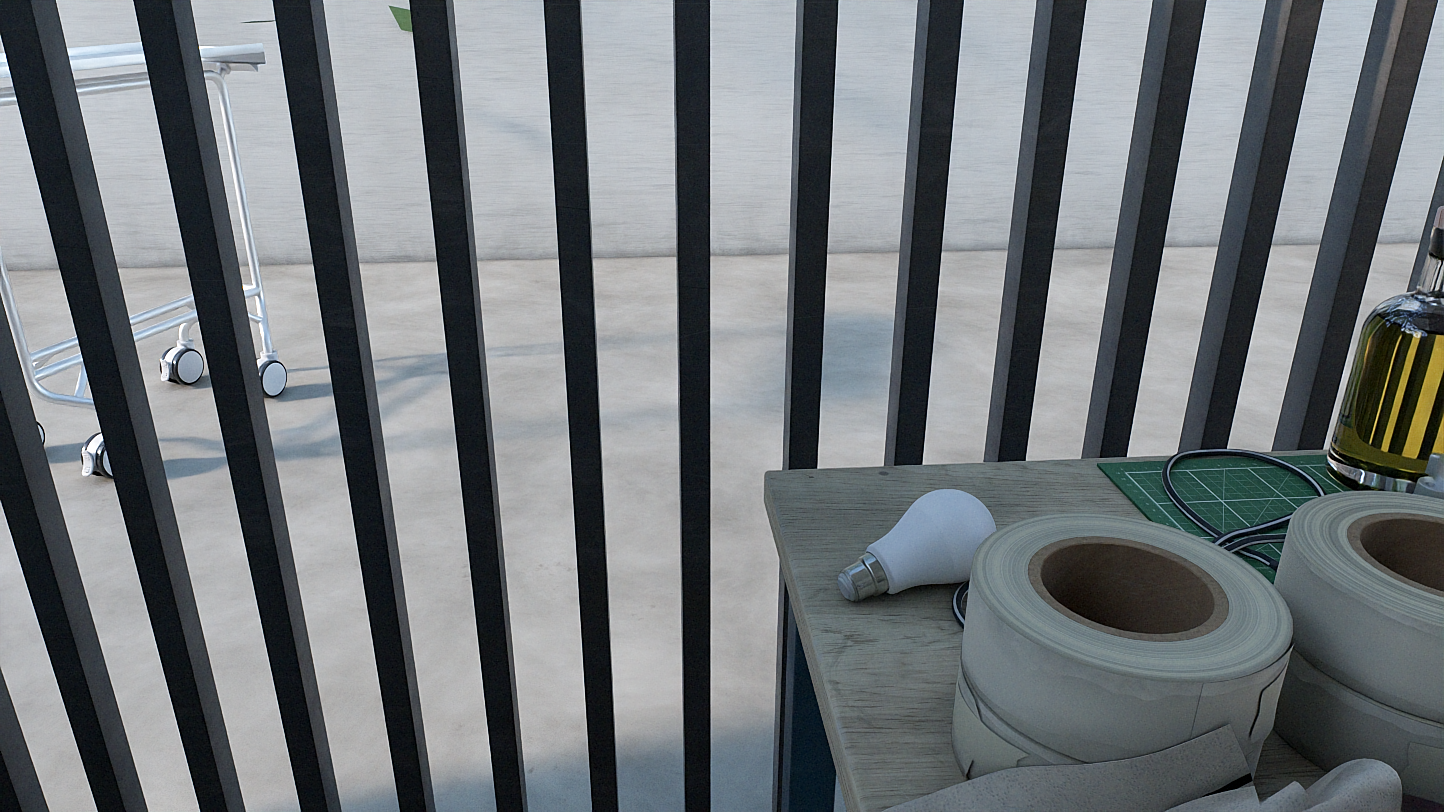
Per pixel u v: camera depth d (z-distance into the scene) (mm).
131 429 965
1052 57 905
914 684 562
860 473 798
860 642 597
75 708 1082
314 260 918
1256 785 492
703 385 999
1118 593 517
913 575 627
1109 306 1037
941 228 958
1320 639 490
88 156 899
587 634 1101
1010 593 466
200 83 878
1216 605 457
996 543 507
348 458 997
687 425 1014
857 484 781
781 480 786
